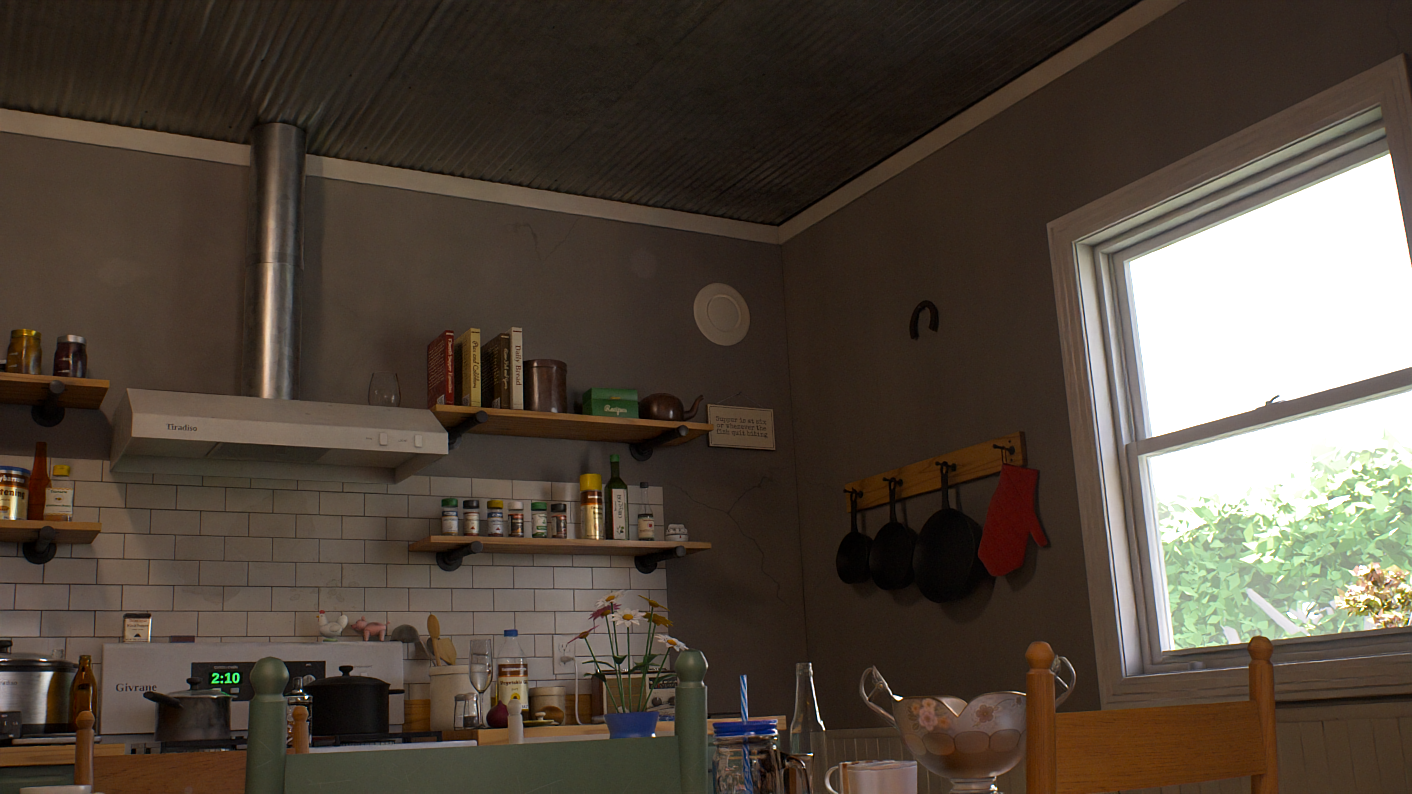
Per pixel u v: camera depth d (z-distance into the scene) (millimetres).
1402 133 2668
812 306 4520
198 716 3166
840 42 3450
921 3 3293
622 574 4131
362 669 3612
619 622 1427
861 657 4133
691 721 1069
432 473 3914
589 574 4078
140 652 3354
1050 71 3581
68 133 3616
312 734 3320
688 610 4214
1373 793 2626
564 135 3911
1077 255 3462
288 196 3692
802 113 3858
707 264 4555
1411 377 2701
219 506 3598
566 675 3966
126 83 3465
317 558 3693
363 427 3379
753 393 4523
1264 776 1407
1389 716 2608
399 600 3777
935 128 3996
